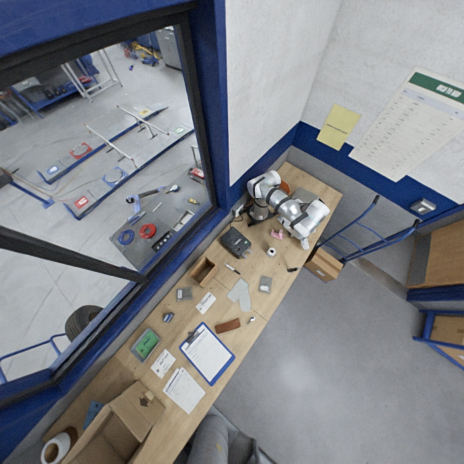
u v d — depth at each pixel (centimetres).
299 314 188.5
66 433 75.8
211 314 107.4
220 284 115.5
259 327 104.5
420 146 89.9
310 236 131.7
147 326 103.2
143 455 76.8
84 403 84.9
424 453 135.0
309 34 65.4
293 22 53.2
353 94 93.5
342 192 150.8
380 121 94.3
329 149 129.4
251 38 44.2
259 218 133.0
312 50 75.9
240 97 56.7
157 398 87.4
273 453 136.8
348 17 71.8
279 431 143.7
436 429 142.1
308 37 66.2
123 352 96.5
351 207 155.9
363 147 111.4
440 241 189.5
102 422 73.1
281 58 60.9
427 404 150.7
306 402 153.3
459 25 55.1
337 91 97.6
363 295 197.4
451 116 73.4
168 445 78.9
